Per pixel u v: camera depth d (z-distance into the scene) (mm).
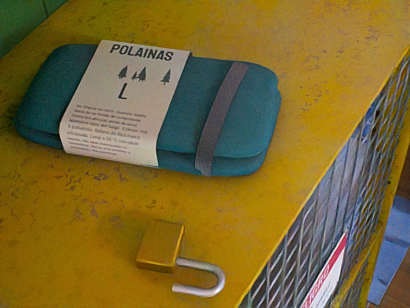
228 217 729
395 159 1280
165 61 808
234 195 746
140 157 755
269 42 894
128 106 766
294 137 792
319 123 803
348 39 888
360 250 1397
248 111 756
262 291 1128
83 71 808
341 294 1342
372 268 1578
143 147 741
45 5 947
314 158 771
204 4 949
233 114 753
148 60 810
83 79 797
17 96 859
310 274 1036
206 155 729
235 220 726
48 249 718
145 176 770
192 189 755
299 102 825
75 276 696
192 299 672
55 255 713
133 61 811
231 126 743
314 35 897
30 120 772
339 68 857
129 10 950
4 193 767
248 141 733
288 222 721
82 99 777
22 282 696
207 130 736
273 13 929
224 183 757
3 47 908
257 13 931
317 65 862
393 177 1318
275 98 776
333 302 1332
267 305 848
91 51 831
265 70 798
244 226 721
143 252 686
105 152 765
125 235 723
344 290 1347
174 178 765
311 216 1212
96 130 749
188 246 710
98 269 699
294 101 827
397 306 2061
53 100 783
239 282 681
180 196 750
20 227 737
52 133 785
